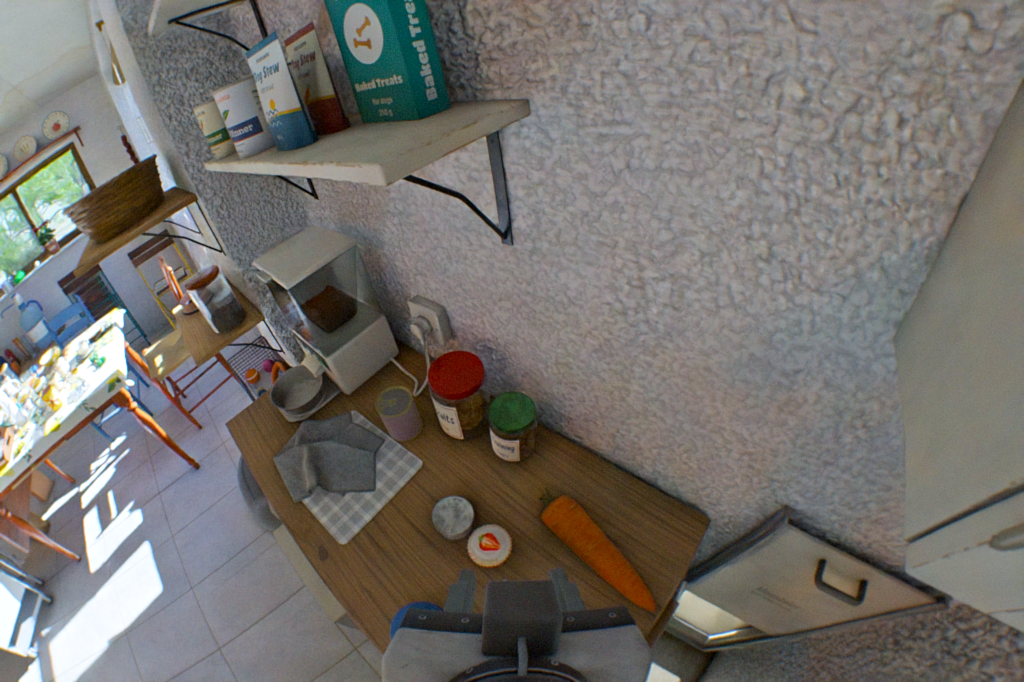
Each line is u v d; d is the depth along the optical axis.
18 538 1.048
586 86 0.279
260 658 0.958
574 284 0.435
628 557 0.427
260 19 0.561
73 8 0.917
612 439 0.537
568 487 0.552
